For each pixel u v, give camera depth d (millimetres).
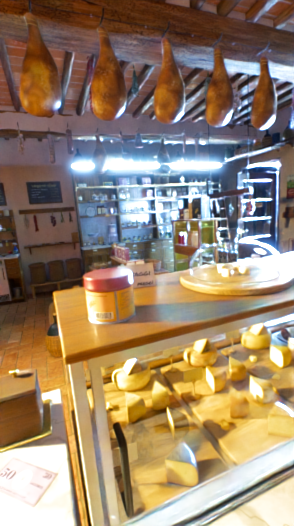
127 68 2891
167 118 2059
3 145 5005
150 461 688
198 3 2071
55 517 491
